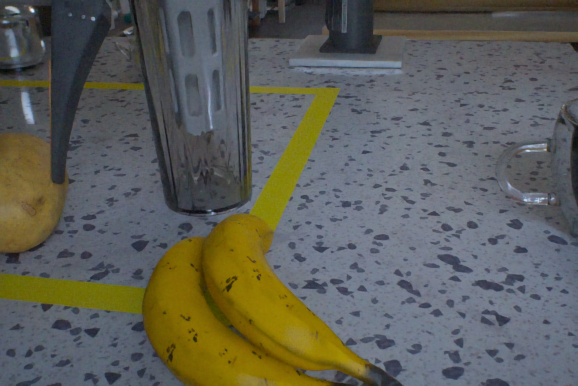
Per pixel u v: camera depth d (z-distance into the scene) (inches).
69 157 23.31
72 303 15.04
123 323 14.29
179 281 13.19
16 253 17.23
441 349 13.14
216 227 14.07
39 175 16.57
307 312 11.76
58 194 16.99
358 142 23.67
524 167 21.15
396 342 13.39
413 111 26.61
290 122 25.90
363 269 15.94
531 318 13.95
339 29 34.23
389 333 13.66
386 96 28.57
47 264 16.66
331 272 15.87
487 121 25.22
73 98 16.79
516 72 31.32
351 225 17.99
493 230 17.47
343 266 16.09
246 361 11.41
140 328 14.11
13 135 17.41
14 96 30.55
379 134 24.34
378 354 13.07
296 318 11.44
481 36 53.63
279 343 11.31
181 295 12.76
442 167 21.37
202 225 18.29
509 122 25.04
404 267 15.96
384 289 15.13
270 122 25.99
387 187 20.13
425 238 17.20
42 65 35.83
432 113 26.30
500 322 13.87
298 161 22.22
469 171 21.01
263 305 11.59
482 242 16.92
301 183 20.62
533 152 22.26
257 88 30.35
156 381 12.57
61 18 16.41
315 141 23.88
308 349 11.28
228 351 11.52
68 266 16.54
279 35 191.35
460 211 18.52
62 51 16.41
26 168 16.48
